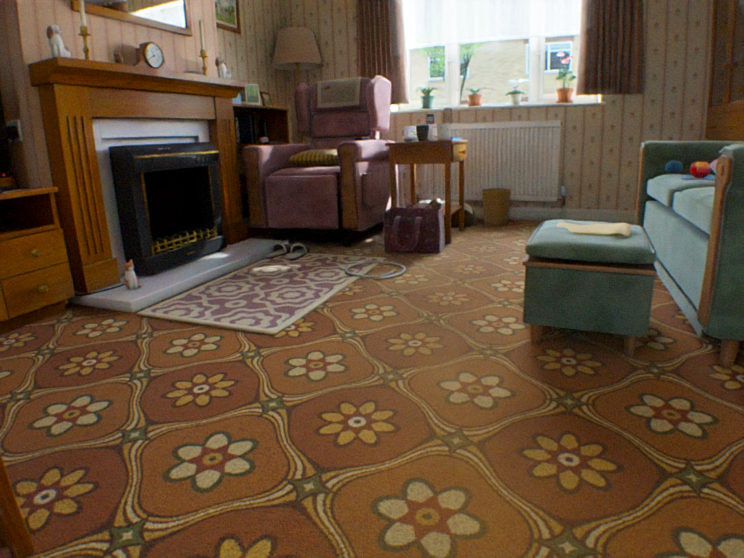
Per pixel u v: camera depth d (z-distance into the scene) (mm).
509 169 3542
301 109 3254
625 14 2970
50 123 1810
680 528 704
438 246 2627
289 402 1161
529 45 3521
